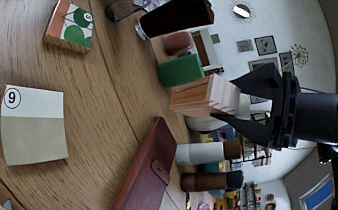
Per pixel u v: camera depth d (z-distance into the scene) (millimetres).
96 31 159
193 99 168
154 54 331
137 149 202
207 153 288
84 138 124
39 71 85
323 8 1104
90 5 145
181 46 379
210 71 2388
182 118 425
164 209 221
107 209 117
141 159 182
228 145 279
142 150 197
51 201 66
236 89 160
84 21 122
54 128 85
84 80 137
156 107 286
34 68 79
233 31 2365
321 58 1778
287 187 2752
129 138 192
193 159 297
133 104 217
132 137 198
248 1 1972
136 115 219
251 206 2866
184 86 201
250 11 2055
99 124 148
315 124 82
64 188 84
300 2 1447
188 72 300
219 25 2401
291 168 3027
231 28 2352
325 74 1857
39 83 85
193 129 456
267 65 124
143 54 277
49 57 94
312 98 90
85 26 125
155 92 295
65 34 99
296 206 1920
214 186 280
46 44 89
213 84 143
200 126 429
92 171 121
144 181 169
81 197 96
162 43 399
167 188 252
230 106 153
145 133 231
